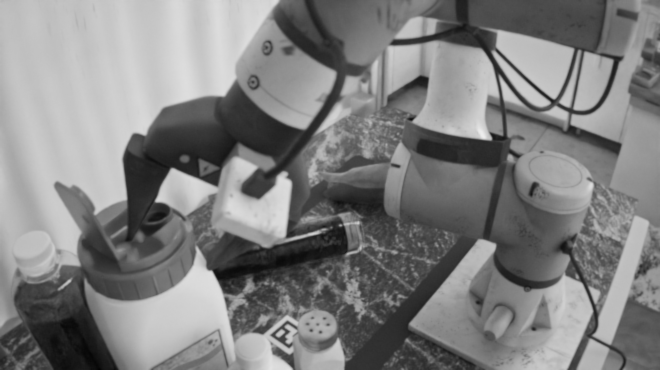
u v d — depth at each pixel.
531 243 0.495
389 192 0.544
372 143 0.968
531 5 0.273
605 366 1.482
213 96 0.317
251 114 0.287
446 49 0.499
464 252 0.713
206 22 0.702
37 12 0.508
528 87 2.778
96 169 0.651
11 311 0.611
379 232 0.757
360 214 0.794
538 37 0.296
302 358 0.500
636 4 0.243
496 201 0.498
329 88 0.269
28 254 0.400
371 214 0.793
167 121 0.305
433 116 0.519
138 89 0.666
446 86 0.506
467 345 0.564
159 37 0.652
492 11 0.289
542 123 2.895
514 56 2.749
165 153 0.309
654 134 1.394
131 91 0.654
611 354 1.519
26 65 0.520
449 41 0.493
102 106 0.625
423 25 3.060
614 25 0.254
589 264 0.674
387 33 0.252
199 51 0.719
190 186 0.791
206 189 0.838
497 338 0.559
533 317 0.545
